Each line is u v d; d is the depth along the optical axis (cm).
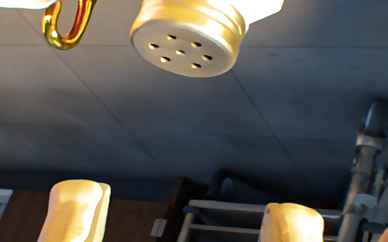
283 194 258.4
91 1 42.9
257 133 229.2
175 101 225.2
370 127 193.2
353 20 176.6
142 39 36.0
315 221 22.9
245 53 197.3
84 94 234.5
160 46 36.1
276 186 254.8
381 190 183.7
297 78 201.0
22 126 262.9
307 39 186.5
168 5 35.1
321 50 188.7
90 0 42.9
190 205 243.7
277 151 235.3
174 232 262.1
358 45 183.7
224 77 208.7
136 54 209.7
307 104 210.0
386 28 176.1
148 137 247.6
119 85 225.2
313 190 250.9
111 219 263.1
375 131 193.0
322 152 229.4
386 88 195.2
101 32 204.9
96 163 273.2
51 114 250.5
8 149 281.4
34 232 270.2
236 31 35.7
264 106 216.0
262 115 220.2
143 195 273.2
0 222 276.8
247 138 233.1
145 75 217.4
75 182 23.0
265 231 23.0
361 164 188.3
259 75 204.0
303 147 229.6
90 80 226.8
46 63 224.8
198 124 233.1
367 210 185.9
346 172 235.9
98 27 203.3
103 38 207.0
